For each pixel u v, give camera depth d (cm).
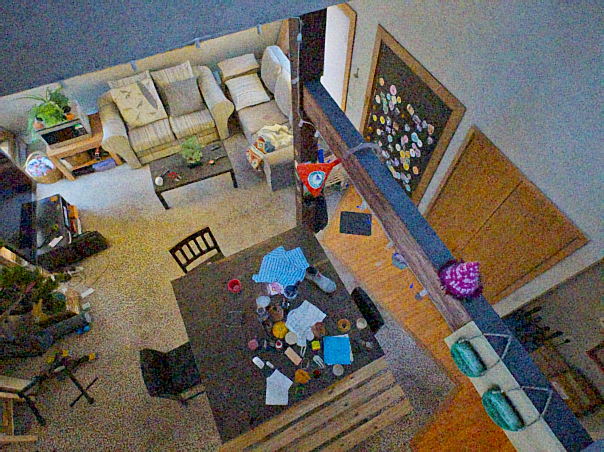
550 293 297.9
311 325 289.5
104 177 491.2
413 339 370.5
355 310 296.0
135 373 359.2
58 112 424.0
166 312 391.0
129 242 437.4
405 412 282.1
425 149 301.0
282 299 302.2
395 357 361.9
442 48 241.2
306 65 195.9
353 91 379.6
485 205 259.3
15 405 346.4
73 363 349.4
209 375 272.3
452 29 227.5
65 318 383.9
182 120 484.2
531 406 117.8
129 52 151.3
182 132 477.9
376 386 292.2
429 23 243.7
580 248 201.5
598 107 166.0
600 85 161.8
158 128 476.9
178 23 150.4
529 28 181.9
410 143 318.2
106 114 460.3
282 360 276.8
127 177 490.3
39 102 459.6
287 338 274.4
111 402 346.0
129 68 462.1
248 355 279.3
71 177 483.5
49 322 377.7
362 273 409.8
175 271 416.1
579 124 176.8
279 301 301.3
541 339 299.7
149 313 390.8
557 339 309.8
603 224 184.3
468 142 250.7
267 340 282.4
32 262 370.7
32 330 383.8
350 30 336.7
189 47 467.7
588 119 172.0
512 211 237.8
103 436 331.3
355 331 287.1
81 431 333.8
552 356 312.6
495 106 219.0
